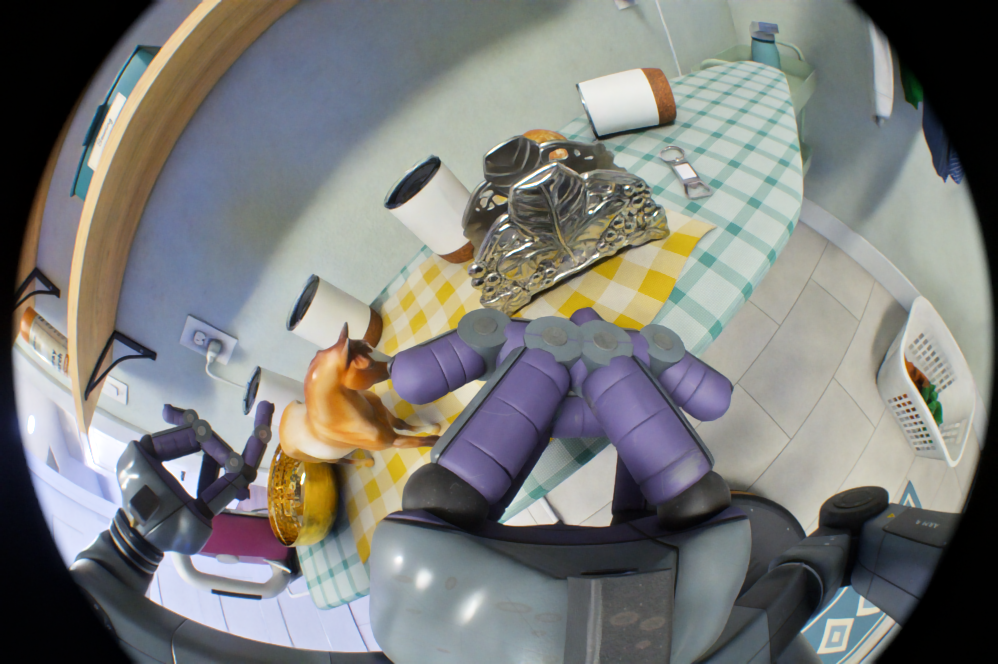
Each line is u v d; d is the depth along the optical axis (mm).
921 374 281
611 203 192
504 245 212
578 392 106
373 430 180
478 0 261
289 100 260
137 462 92
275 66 208
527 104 445
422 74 333
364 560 255
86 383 124
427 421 286
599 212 197
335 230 441
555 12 313
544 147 210
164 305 302
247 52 162
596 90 261
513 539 69
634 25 364
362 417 175
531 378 85
